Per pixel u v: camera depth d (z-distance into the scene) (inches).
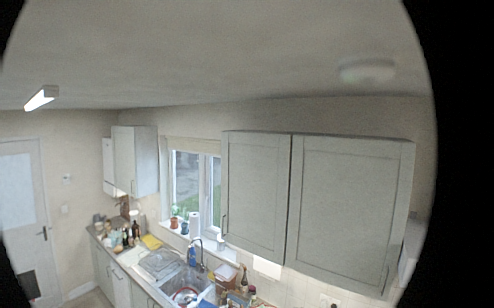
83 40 14.35
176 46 16.77
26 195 84.67
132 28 13.04
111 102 69.50
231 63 21.92
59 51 16.08
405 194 30.87
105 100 61.78
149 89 40.87
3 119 74.16
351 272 37.65
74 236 103.63
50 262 93.23
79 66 21.48
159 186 98.60
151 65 22.65
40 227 89.59
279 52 17.95
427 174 35.91
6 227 76.06
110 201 120.27
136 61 20.89
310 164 41.99
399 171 31.44
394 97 39.79
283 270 57.35
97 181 113.24
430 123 34.87
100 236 99.61
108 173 109.56
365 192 35.56
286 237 46.87
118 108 107.18
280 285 60.93
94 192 112.10
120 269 84.60
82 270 107.29
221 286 66.07
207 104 74.80
